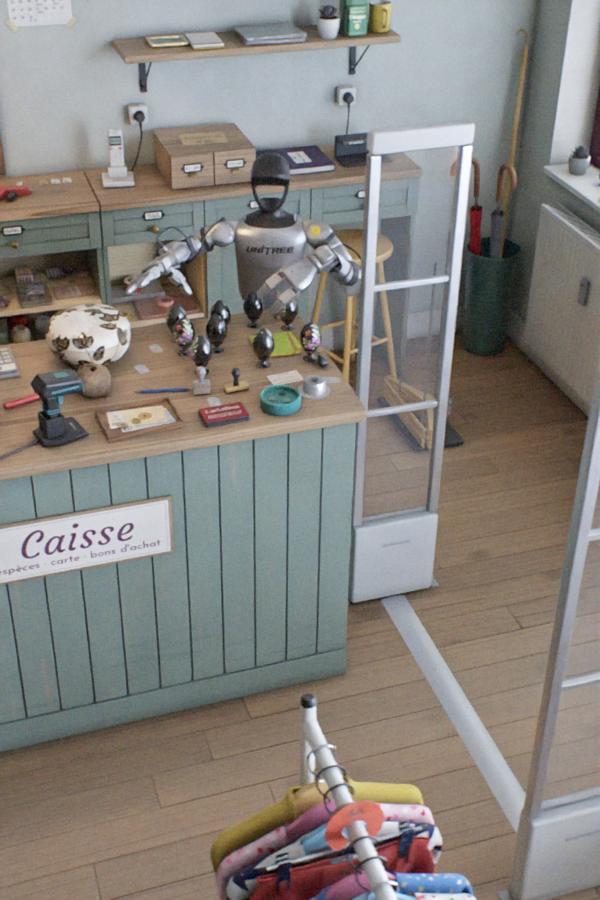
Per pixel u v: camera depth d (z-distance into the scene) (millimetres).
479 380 4987
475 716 3403
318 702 3444
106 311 3166
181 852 3015
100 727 3344
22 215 4080
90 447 2872
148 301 4578
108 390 3064
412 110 4731
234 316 3449
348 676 3532
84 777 3211
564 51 4531
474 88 4764
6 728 3239
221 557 3167
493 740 3332
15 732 3256
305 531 3206
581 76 4600
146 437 2911
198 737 3330
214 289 4468
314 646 3446
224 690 3418
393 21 4518
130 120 4368
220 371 3183
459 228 3196
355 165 4470
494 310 5032
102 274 4320
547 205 4650
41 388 2796
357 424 3443
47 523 2928
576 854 2837
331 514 3202
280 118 4579
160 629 3230
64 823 3086
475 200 4818
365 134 4487
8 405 3005
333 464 3114
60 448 2867
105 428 2910
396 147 3007
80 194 4208
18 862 2989
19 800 3147
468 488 4337
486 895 2921
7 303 4329
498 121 4874
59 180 4315
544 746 2609
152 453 2899
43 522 2923
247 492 3076
